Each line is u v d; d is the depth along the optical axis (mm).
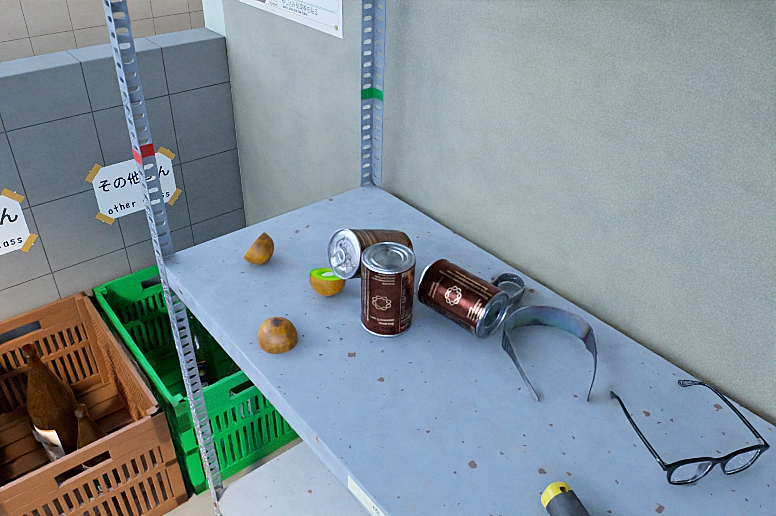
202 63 1612
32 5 2711
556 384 809
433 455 710
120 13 2974
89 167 1543
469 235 1139
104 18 2937
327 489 1416
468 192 1101
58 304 1615
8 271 1525
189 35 1616
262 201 1798
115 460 1291
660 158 791
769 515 650
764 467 703
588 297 968
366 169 1242
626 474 694
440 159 1128
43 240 1549
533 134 941
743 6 651
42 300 1620
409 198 1242
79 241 1614
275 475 1443
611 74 804
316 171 1494
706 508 657
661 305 867
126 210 1662
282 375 809
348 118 1311
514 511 652
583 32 814
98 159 1548
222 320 897
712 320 812
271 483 1424
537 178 965
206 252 1041
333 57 1276
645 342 911
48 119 1426
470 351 858
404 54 1104
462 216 1136
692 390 805
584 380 816
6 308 1564
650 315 888
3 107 1351
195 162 1733
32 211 1498
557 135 907
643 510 655
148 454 1349
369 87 1149
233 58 1629
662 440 735
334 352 849
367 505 681
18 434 1646
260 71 1538
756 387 794
